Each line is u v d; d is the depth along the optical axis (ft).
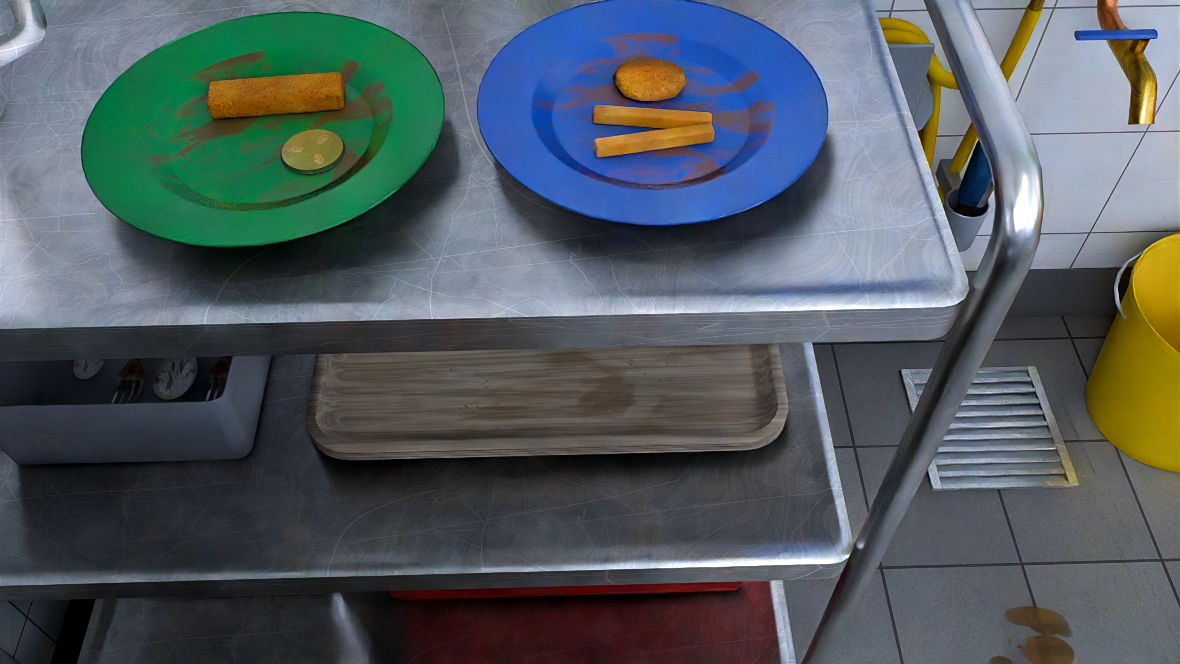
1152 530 4.780
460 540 2.781
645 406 2.995
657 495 2.866
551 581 2.762
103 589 2.724
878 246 1.982
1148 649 4.425
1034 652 4.417
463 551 2.761
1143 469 4.986
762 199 1.979
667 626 3.750
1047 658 4.400
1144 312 5.167
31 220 2.033
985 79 1.878
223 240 1.918
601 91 2.257
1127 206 4.937
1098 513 4.837
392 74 2.245
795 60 2.255
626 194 2.010
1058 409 5.207
